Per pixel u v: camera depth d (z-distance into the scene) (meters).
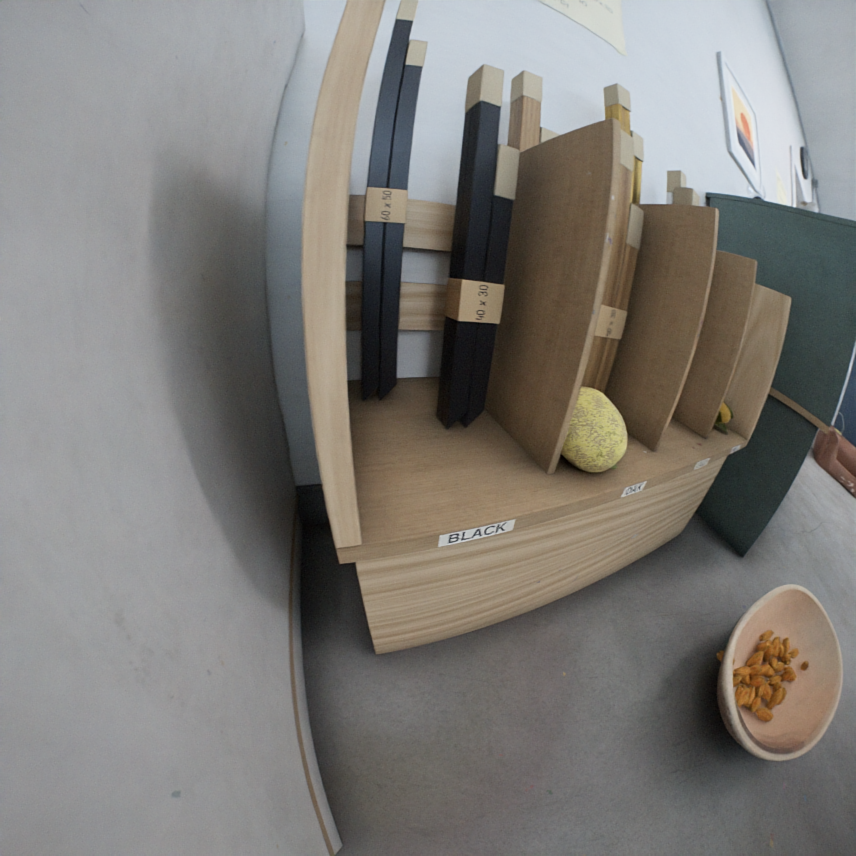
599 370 0.361
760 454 0.465
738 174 0.401
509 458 0.291
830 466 0.916
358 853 0.086
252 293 0.273
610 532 0.380
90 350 0.056
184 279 0.127
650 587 0.463
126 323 0.078
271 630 0.227
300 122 0.229
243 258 0.229
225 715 0.093
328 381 0.125
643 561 0.523
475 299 0.264
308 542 0.517
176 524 0.119
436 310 0.419
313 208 0.087
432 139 0.297
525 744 0.245
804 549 0.448
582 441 0.248
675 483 0.395
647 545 0.503
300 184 0.283
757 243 0.346
